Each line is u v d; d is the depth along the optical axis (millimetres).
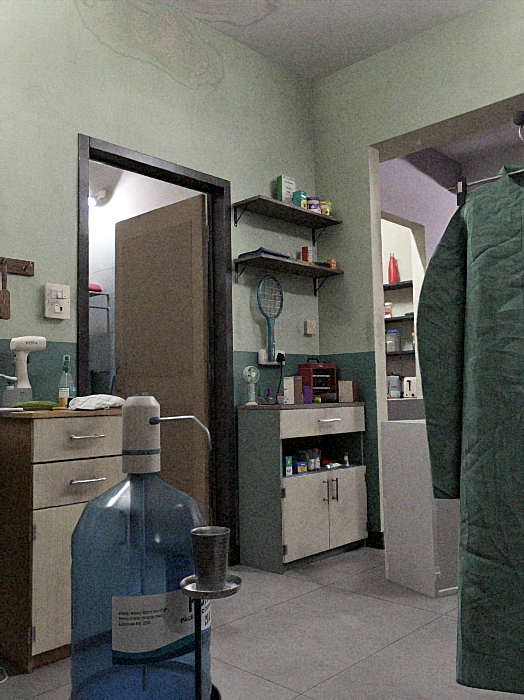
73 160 2808
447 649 2207
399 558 2965
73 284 2769
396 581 2982
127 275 3977
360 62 3870
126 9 3074
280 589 2919
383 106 3740
